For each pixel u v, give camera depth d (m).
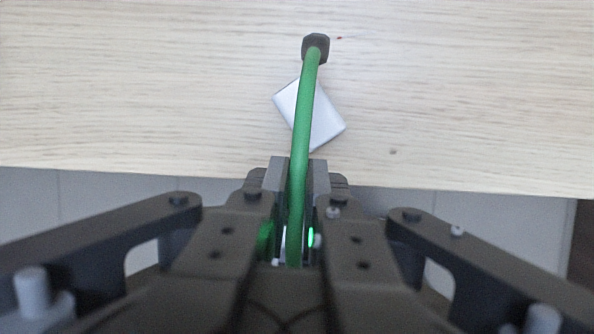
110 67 0.342
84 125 0.351
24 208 1.335
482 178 0.334
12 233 1.351
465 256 0.085
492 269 0.080
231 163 0.347
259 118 0.340
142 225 0.088
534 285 0.076
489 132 0.329
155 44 0.337
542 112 0.323
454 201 1.235
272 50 0.331
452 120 0.329
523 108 0.324
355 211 0.103
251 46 0.332
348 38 0.326
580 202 1.190
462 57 0.322
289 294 0.070
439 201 1.238
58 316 0.070
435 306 0.100
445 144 0.332
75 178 1.308
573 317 0.067
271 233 0.109
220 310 0.052
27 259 0.073
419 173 0.337
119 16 0.336
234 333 0.059
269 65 0.333
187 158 0.349
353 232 0.081
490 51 0.320
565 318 0.068
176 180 1.286
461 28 0.319
